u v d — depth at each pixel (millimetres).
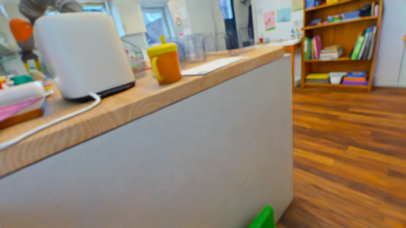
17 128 325
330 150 1402
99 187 335
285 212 1012
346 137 1509
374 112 1776
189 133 458
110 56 435
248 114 618
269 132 740
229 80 525
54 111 399
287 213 1004
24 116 359
